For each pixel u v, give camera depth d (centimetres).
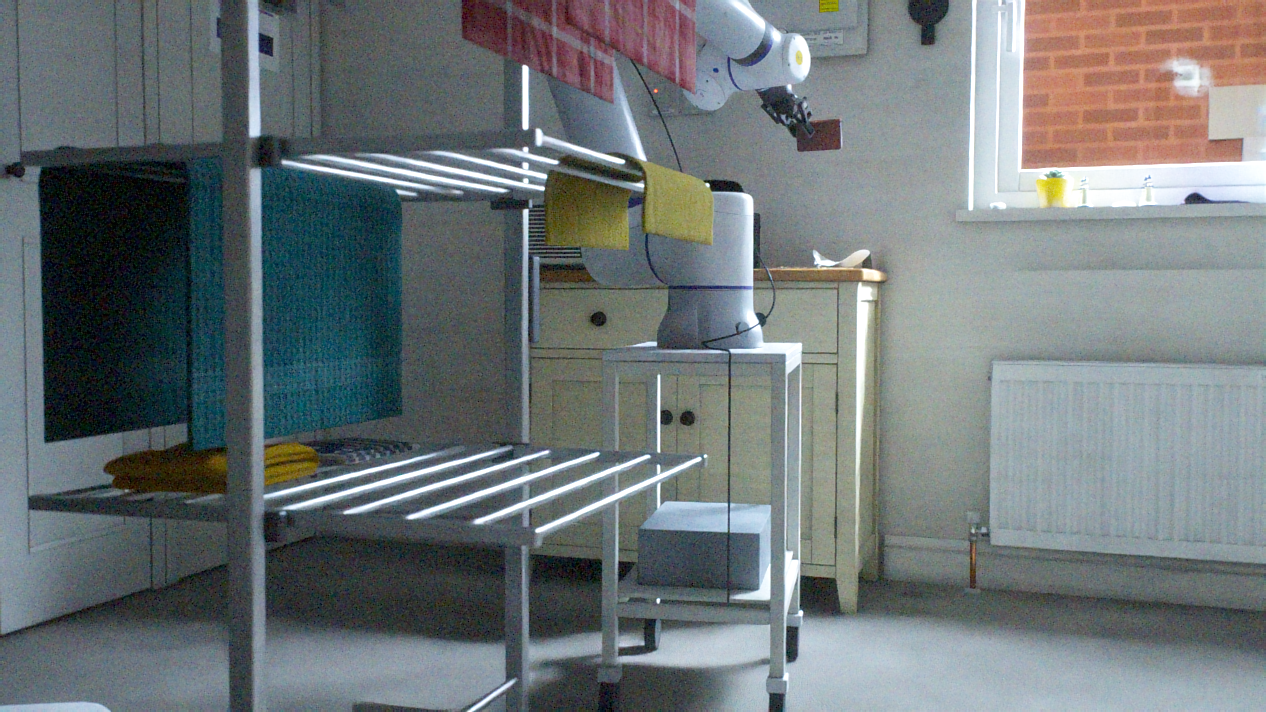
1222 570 290.4
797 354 237.2
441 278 357.3
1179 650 254.8
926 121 309.6
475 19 129.5
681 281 221.8
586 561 337.4
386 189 181.4
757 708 217.5
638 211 227.5
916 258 311.8
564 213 155.8
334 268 167.3
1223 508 280.0
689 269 220.6
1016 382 294.2
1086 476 289.5
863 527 299.1
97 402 154.8
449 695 224.2
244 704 129.4
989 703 220.8
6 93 260.2
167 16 305.2
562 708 217.2
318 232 163.6
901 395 314.5
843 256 317.9
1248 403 277.8
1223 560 280.4
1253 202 296.6
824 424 282.7
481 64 350.1
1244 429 277.9
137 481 147.4
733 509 236.6
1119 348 296.7
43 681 232.9
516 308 191.6
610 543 210.1
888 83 312.3
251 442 127.9
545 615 280.3
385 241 179.9
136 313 161.0
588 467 303.7
